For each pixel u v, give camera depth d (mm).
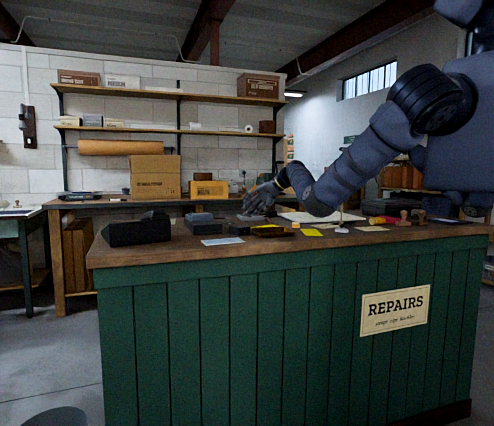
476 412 1531
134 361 956
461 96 571
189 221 1246
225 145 3502
